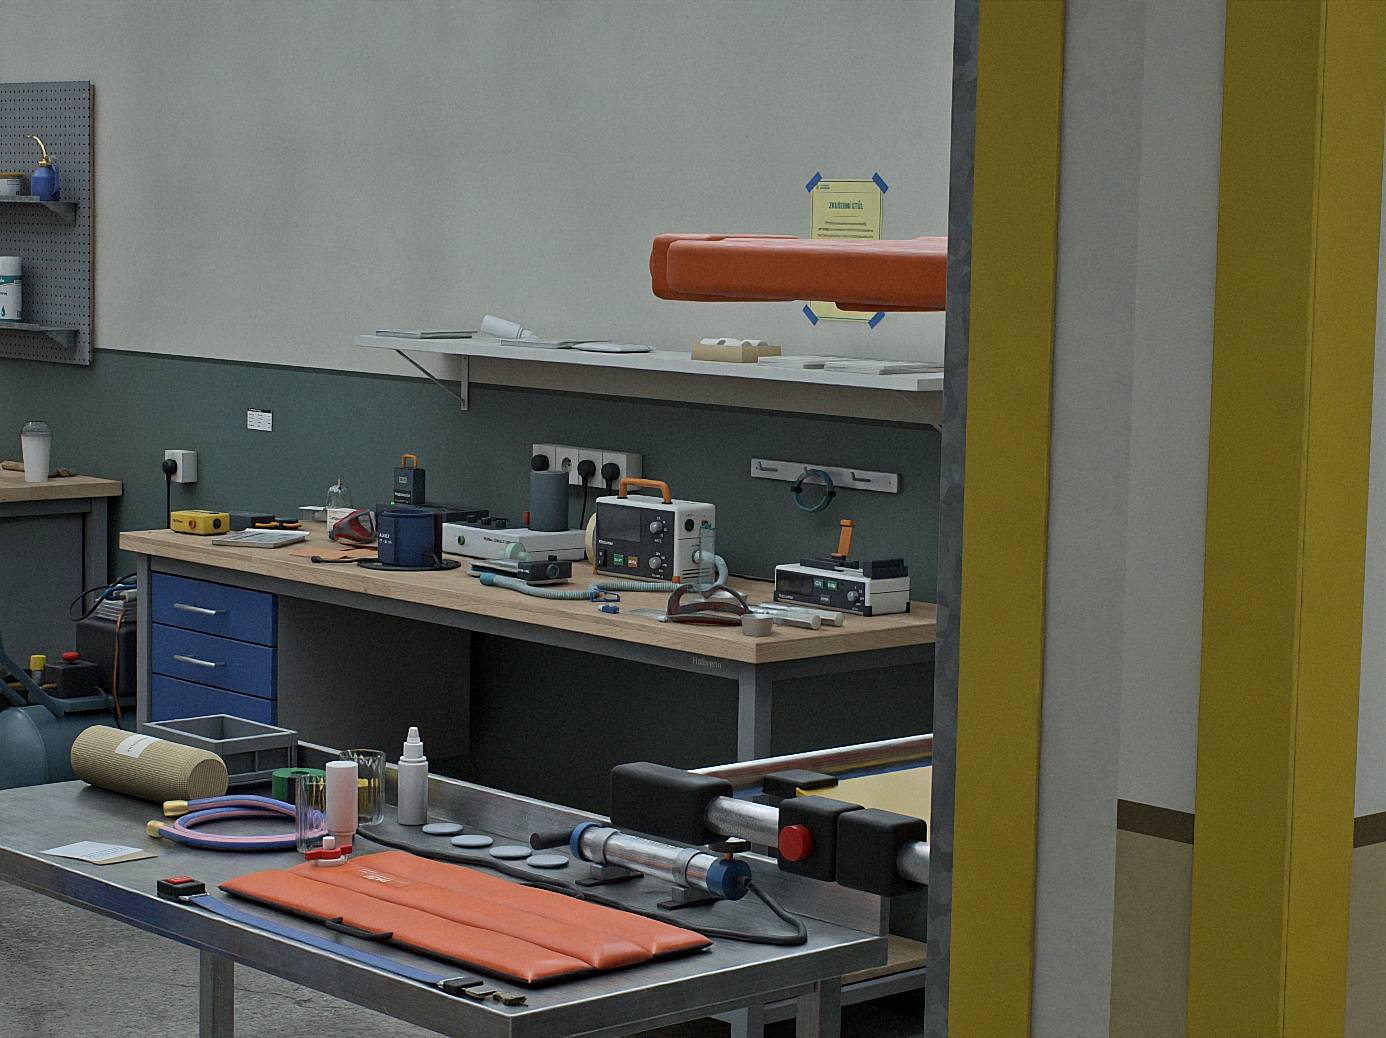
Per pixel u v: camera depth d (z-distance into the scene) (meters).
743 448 6.587
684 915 3.761
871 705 6.342
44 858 4.004
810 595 6.087
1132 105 1.441
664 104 6.714
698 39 6.621
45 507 8.331
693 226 6.666
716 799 1.928
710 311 6.641
